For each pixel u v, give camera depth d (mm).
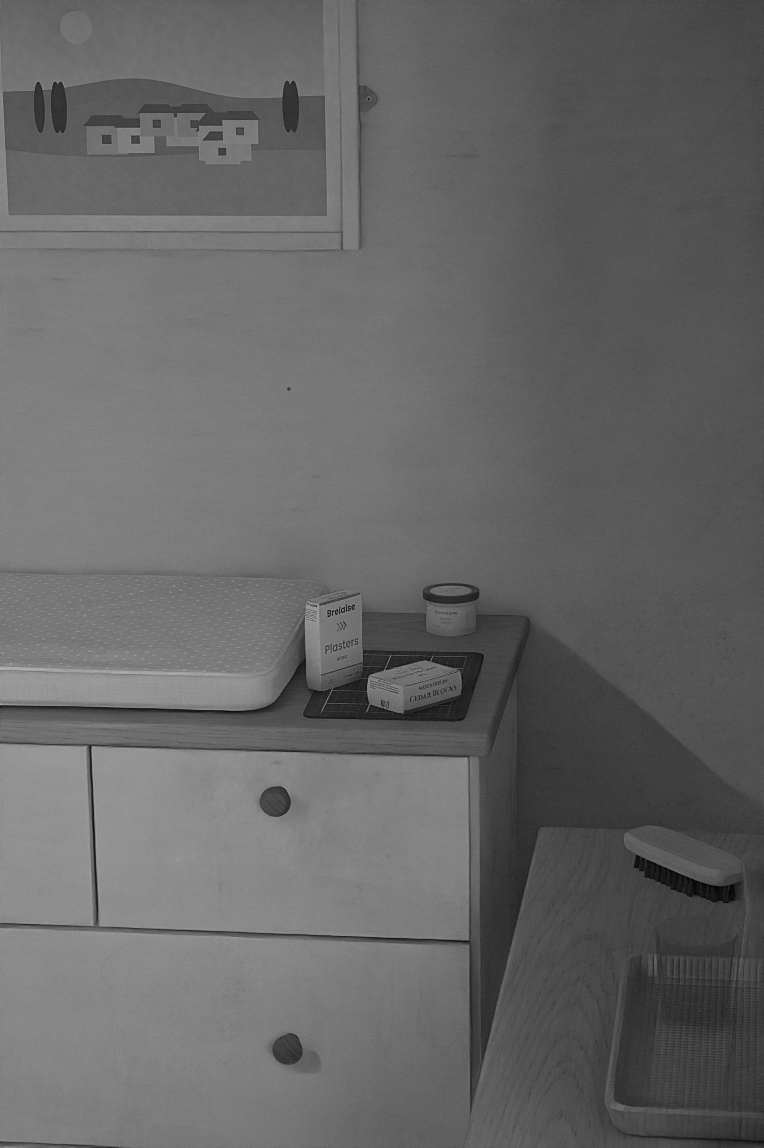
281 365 3354
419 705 2970
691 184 3231
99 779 2987
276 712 2983
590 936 2648
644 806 3430
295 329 3340
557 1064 2359
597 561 3360
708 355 3278
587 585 3369
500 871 3218
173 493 3414
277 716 2968
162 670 2977
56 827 3008
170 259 3340
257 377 3362
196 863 2995
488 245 3282
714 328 3269
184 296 3349
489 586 3387
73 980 3051
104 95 3292
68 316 3376
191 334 3360
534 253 3277
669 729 3400
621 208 3249
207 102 3277
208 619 3162
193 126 3286
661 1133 2211
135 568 3445
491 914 3115
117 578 3375
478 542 3375
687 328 3273
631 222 3251
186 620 3157
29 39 3288
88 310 3371
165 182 3308
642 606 3366
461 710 2972
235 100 3271
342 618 3053
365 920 2984
